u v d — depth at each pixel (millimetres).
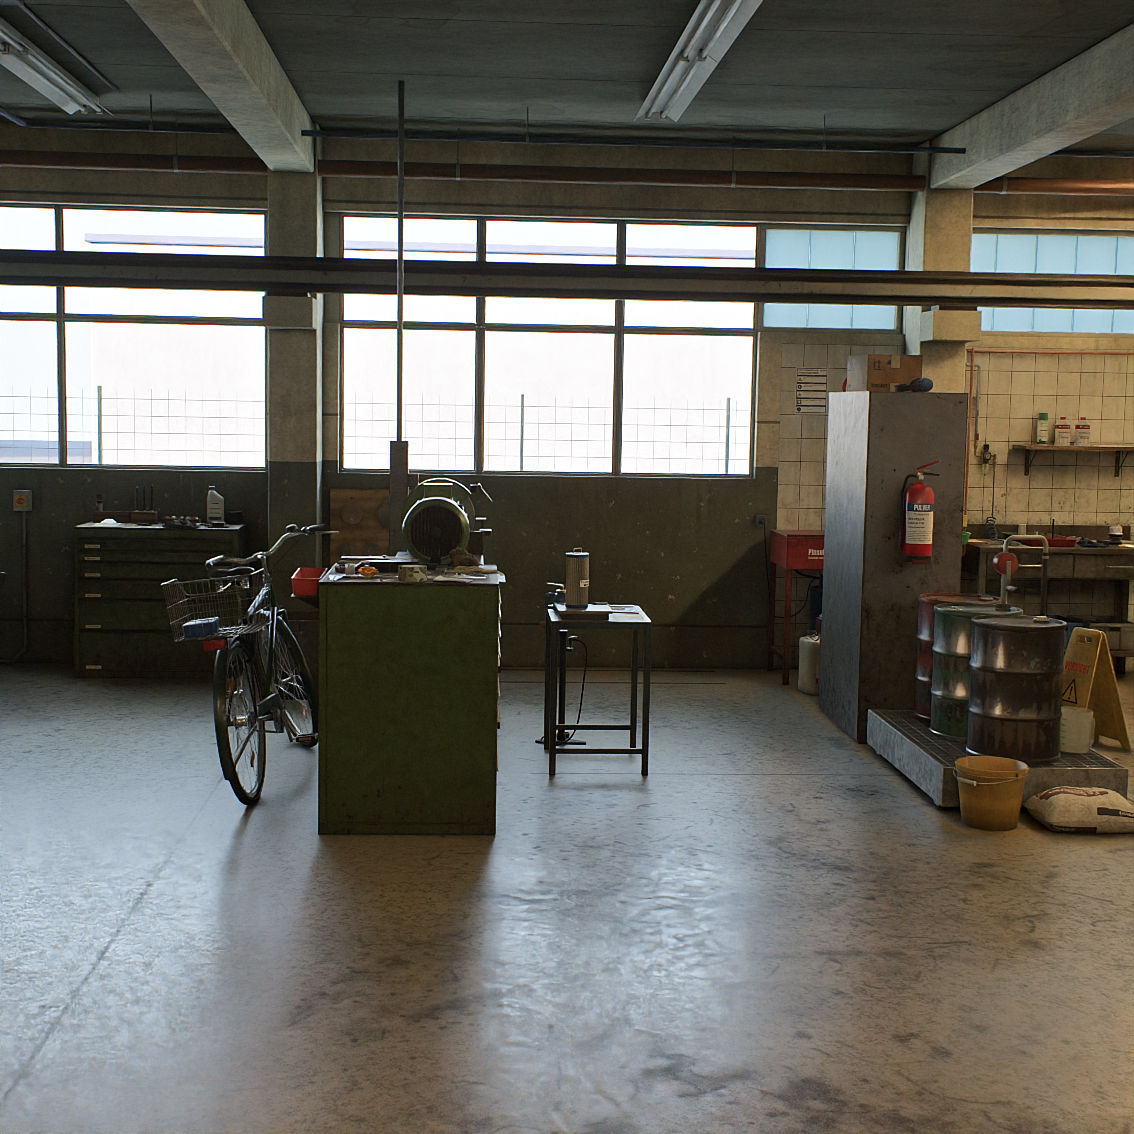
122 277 9425
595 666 10458
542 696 9375
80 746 7821
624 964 4886
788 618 9871
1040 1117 3889
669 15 6906
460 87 8537
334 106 9153
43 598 10209
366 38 7443
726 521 10414
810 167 10223
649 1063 4155
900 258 10393
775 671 10427
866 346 10354
